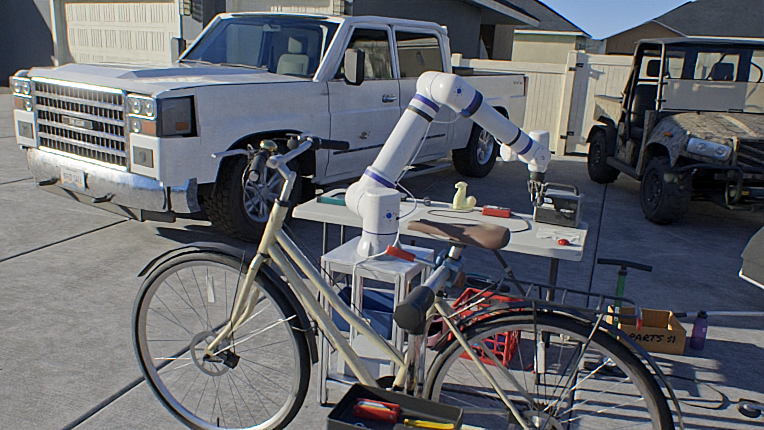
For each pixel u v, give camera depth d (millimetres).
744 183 6798
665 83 6647
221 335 2060
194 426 2245
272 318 3837
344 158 5832
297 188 5380
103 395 2951
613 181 8263
